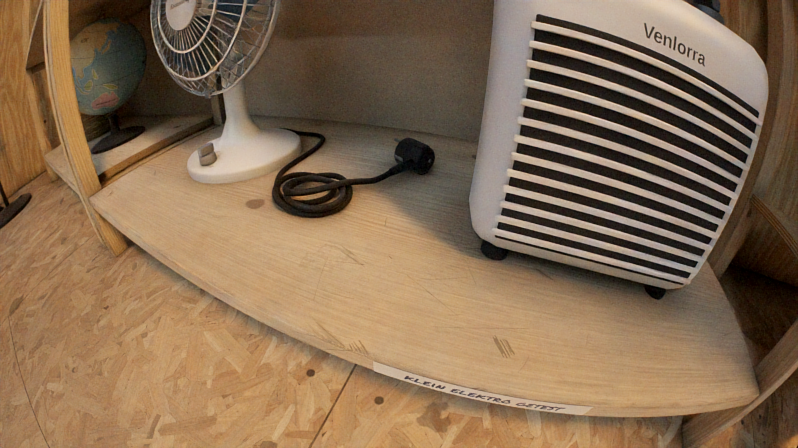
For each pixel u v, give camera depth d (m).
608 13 0.096
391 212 0.273
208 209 0.269
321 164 0.359
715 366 0.101
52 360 0.168
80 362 0.189
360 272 0.208
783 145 0.161
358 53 0.442
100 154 0.449
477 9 0.343
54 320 0.218
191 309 0.299
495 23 0.144
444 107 0.444
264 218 0.259
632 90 0.110
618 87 0.113
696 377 0.102
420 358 0.151
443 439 0.199
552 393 0.125
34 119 0.467
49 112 0.674
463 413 0.220
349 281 0.200
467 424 0.210
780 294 0.211
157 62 0.608
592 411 0.117
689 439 0.116
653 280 0.158
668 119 0.107
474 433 0.202
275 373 0.248
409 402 0.231
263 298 0.182
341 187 0.280
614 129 0.125
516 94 0.146
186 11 0.208
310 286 0.194
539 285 0.196
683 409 0.091
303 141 0.430
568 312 0.173
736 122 0.077
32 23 0.362
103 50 0.338
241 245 0.226
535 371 0.139
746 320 0.214
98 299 0.277
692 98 0.091
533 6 0.115
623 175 0.136
